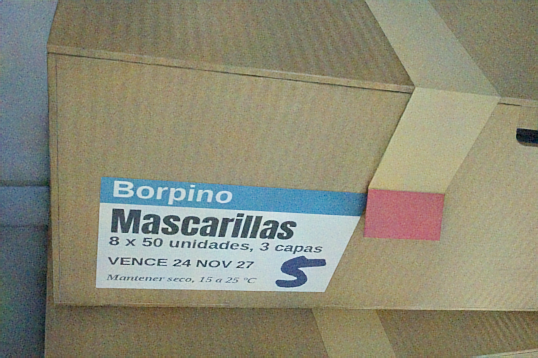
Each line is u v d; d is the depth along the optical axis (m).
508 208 0.359
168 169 0.299
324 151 0.305
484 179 0.337
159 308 0.381
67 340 0.350
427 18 0.350
